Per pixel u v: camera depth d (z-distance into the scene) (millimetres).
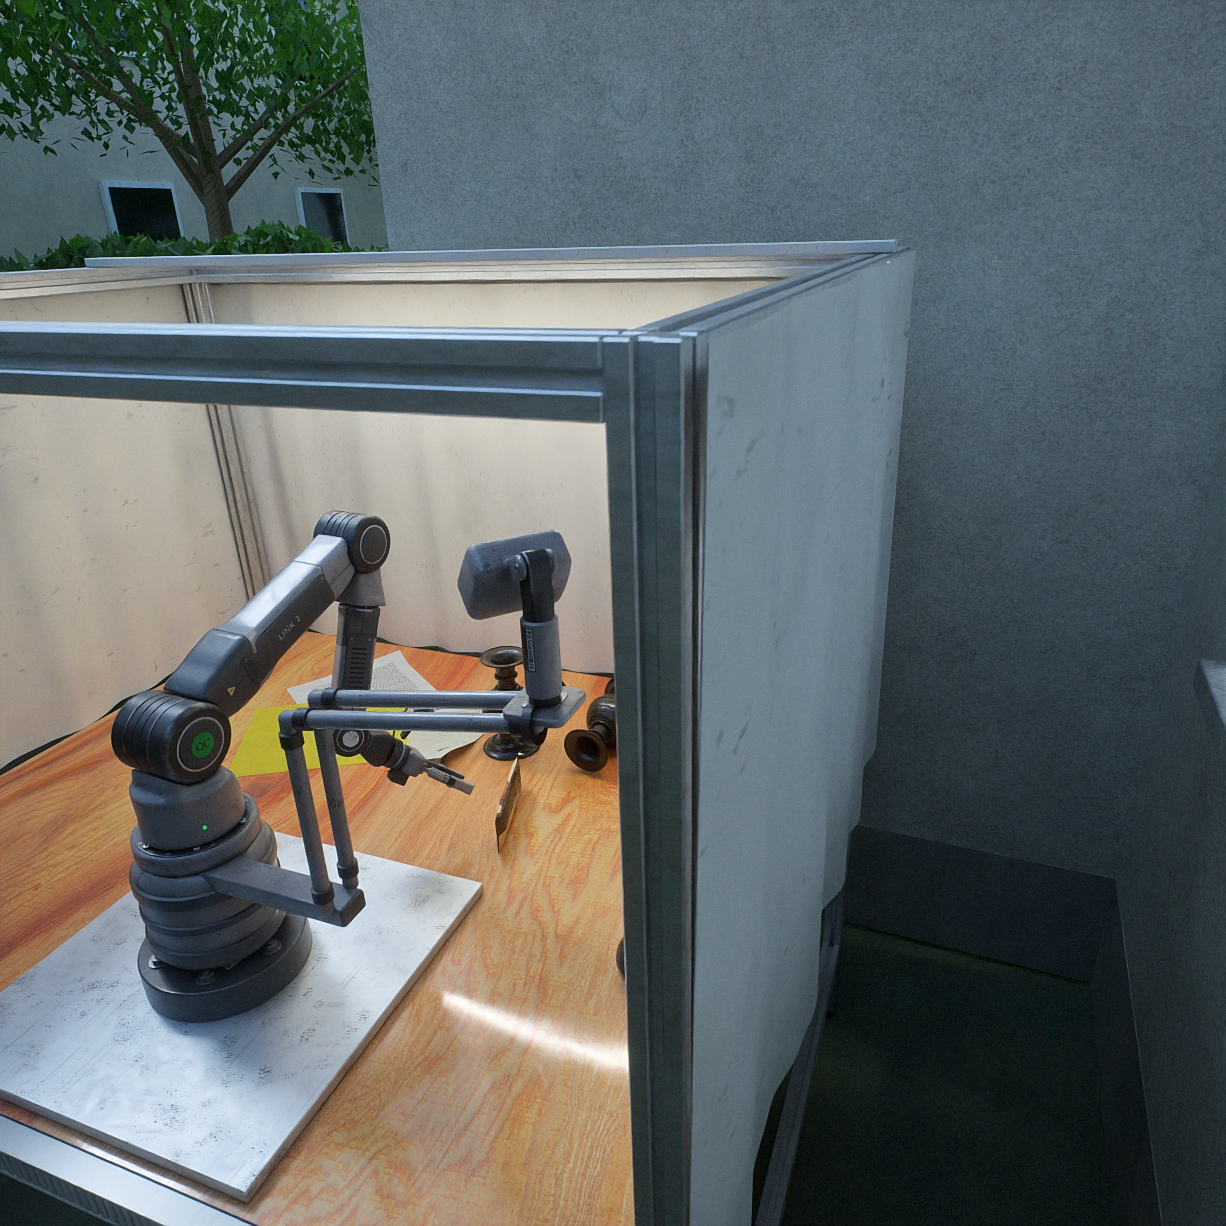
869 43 1558
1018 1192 1646
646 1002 572
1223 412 1564
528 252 1366
